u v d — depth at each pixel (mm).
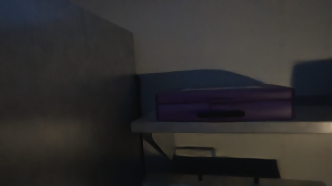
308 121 569
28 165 414
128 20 965
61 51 509
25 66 414
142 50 964
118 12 971
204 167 954
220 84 904
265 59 856
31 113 423
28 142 415
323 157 845
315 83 826
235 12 864
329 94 809
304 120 576
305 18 812
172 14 919
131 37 923
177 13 914
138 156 954
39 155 439
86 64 603
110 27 745
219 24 881
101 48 683
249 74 875
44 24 463
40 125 443
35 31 440
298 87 840
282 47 838
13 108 388
